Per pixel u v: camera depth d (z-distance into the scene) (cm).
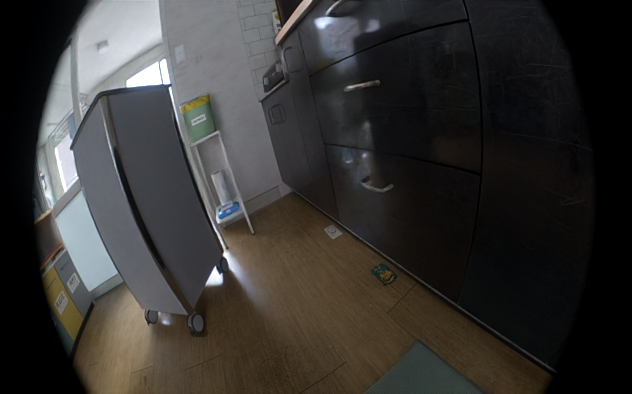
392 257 60.6
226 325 66.8
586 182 7.3
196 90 112.4
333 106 61.1
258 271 91.9
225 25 108.5
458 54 22.4
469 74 22.2
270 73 112.0
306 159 97.3
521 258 21.2
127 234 48.9
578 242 9.2
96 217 47.5
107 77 155.8
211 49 109.3
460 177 31.1
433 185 38.0
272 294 77.3
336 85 55.4
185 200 74.7
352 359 47.3
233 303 76.7
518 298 22.0
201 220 83.9
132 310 77.7
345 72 49.6
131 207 44.8
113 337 57.0
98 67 118.5
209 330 65.2
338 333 56.0
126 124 43.9
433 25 23.6
